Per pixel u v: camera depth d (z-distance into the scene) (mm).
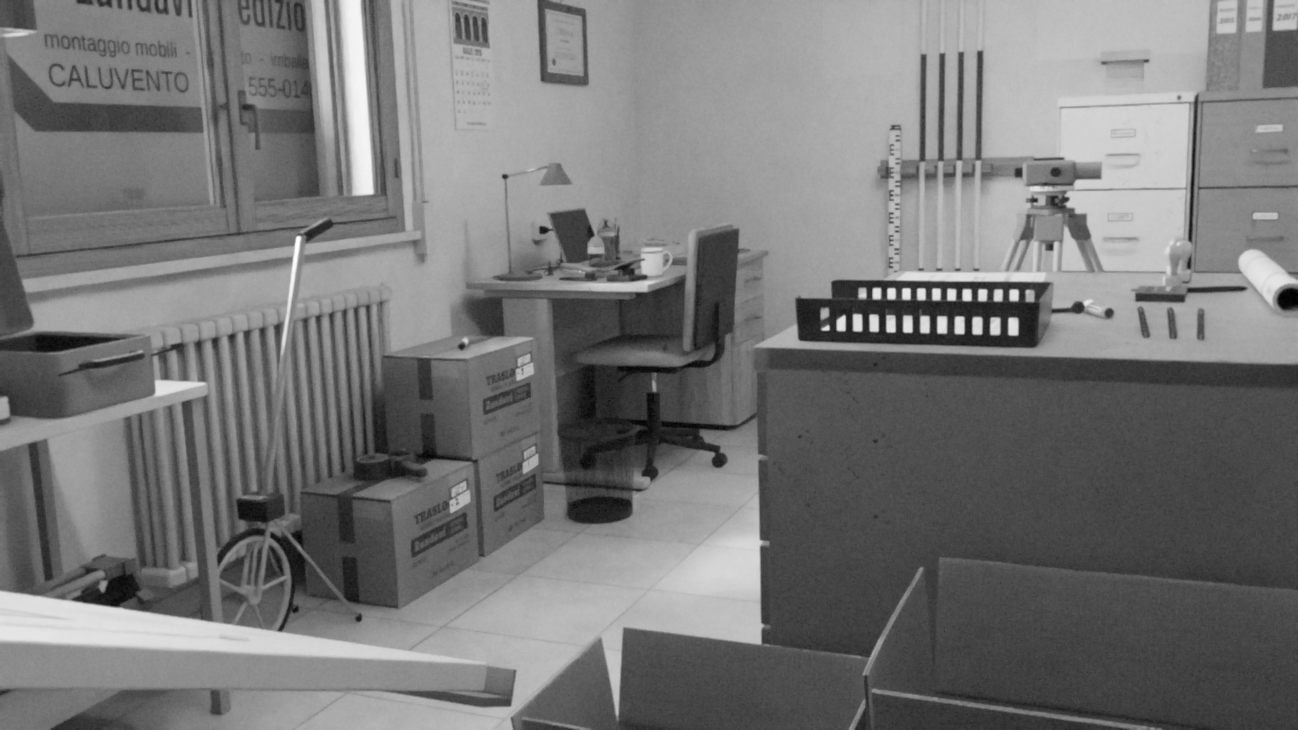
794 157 5597
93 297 2875
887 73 5376
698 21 5660
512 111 4724
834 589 1767
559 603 3191
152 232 3031
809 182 5590
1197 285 2306
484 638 2974
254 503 2859
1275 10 4345
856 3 5376
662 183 5862
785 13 5501
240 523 3191
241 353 3171
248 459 3216
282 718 2577
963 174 5297
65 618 783
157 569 2985
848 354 1701
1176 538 1577
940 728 1247
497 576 3413
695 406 5123
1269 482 1524
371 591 3209
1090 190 4804
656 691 1844
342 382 3578
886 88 5389
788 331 1885
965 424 1655
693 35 5681
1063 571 1598
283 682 717
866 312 1735
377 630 3046
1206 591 1535
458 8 4325
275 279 3473
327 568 3256
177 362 3016
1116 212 4523
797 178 5608
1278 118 4272
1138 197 4485
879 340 1737
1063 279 2477
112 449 2944
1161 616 1555
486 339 3809
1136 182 4479
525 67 4809
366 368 3685
